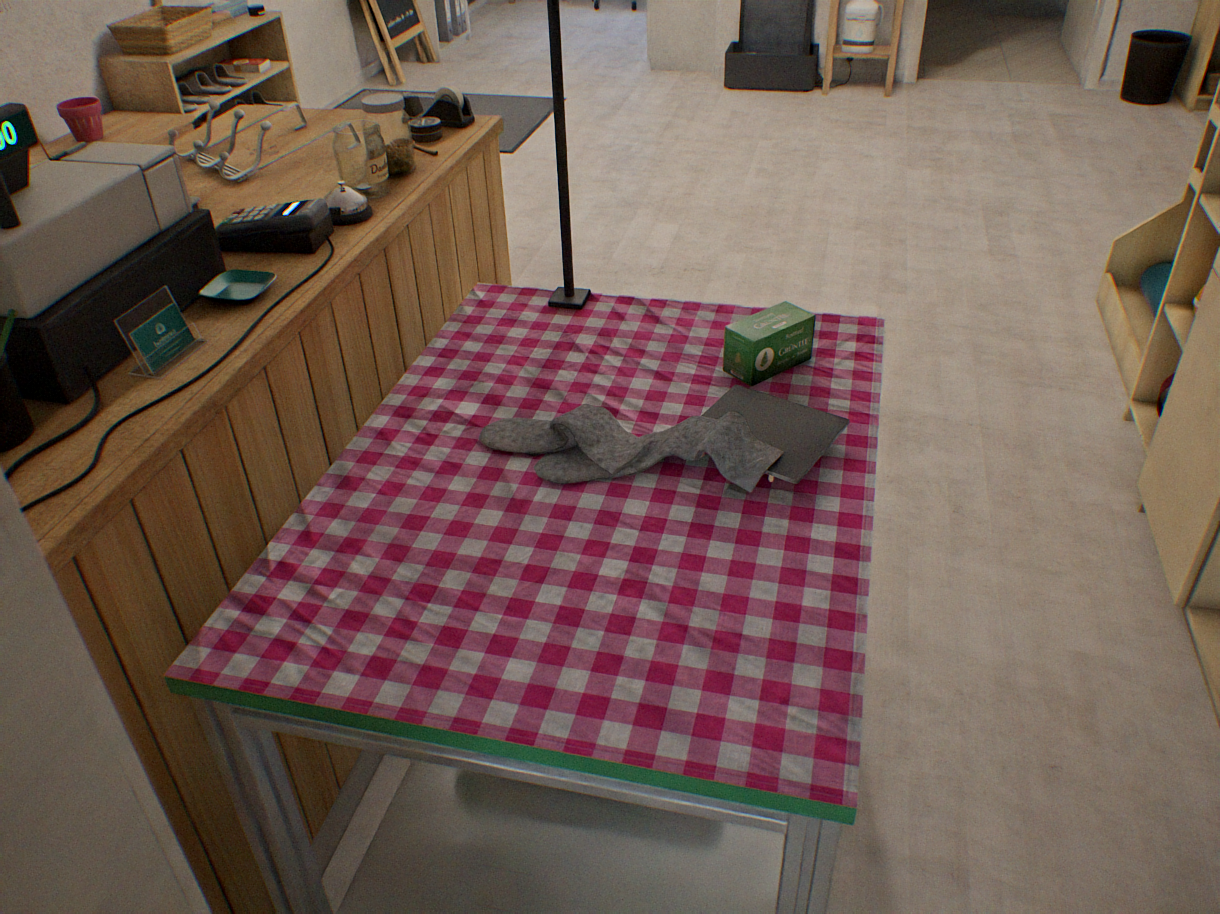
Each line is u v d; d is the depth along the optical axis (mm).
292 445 1430
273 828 1198
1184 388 2143
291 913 1331
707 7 5521
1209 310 2051
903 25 5280
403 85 5685
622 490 1284
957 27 6404
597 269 3622
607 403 1454
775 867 1430
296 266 1516
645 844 1466
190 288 1402
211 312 1399
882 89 5341
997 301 3326
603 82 5612
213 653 1072
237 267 1520
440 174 1826
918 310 3292
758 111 5092
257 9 4276
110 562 1085
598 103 5288
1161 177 4188
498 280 2209
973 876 1662
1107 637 2088
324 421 1513
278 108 2196
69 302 1193
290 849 1244
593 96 5396
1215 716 1914
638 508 1253
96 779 567
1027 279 3452
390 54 5569
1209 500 1936
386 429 1416
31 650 508
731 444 1269
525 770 1006
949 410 2802
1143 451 2617
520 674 1035
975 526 2391
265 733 1152
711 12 5531
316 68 5238
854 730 964
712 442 1259
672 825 1490
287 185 1802
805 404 1436
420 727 988
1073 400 2825
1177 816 1742
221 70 4221
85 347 1218
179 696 1234
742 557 1172
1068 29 5821
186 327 1314
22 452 1129
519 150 4712
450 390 1497
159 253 1331
